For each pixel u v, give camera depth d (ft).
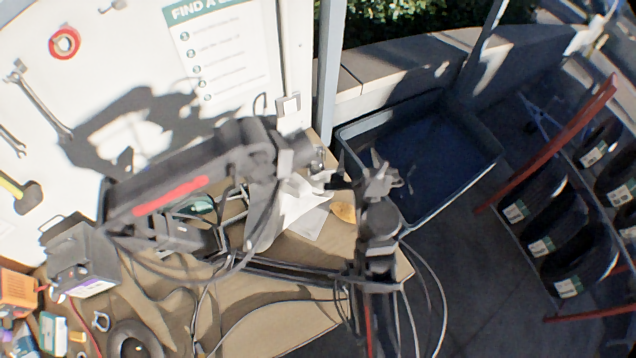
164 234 1.273
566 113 8.112
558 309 3.697
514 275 4.691
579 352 3.171
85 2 0.822
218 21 1.454
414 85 3.742
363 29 4.786
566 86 9.564
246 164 1.025
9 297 1.250
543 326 3.878
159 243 1.283
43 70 0.909
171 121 1.926
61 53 0.845
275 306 2.066
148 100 1.638
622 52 19.668
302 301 2.073
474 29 4.410
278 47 1.914
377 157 1.700
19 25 0.600
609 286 3.919
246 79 2.015
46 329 1.495
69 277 1.533
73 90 1.166
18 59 0.721
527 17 7.057
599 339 3.136
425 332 4.256
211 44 1.575
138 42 1.248
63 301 1.854
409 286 4.783
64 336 1.619
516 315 4.173
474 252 5.081
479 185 6.007
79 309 1.848
